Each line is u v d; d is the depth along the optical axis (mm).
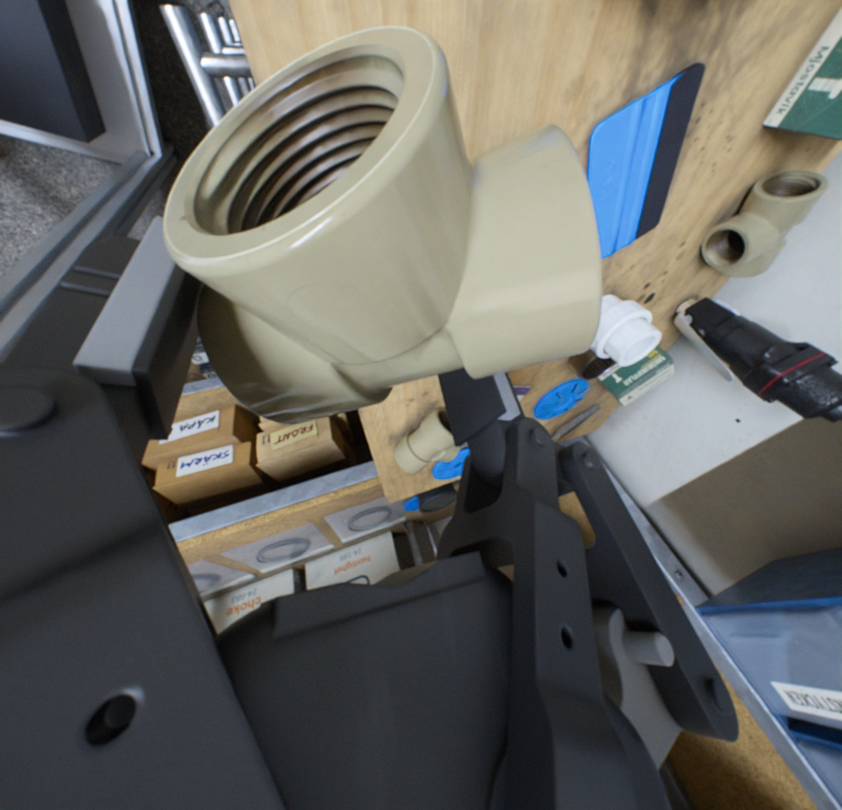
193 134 725
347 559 803
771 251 265
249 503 547
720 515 451
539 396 409
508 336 51
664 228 253
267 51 111
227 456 706
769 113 206
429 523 941
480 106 146
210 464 688
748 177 244
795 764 376
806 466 345
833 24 174
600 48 146
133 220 495
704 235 279
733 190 249
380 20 115
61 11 464
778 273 327
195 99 687
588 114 166
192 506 740
